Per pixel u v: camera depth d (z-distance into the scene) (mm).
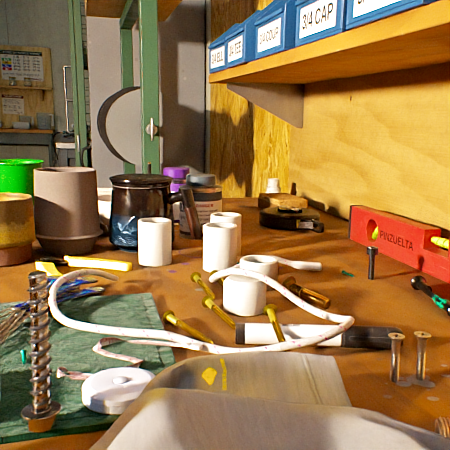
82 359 446
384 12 530
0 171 933
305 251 828
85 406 376
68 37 6639
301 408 345
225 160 2085
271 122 1559
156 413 272
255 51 921
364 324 542
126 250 808
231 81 1205
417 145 850
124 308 560
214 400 335
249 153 1776
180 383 362
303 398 363
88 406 370
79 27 2527
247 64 982
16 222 719
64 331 502
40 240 782
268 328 483
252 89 1245
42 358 342
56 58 6649
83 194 772
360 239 883
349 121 1060
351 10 593
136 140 1475
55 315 520
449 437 326
